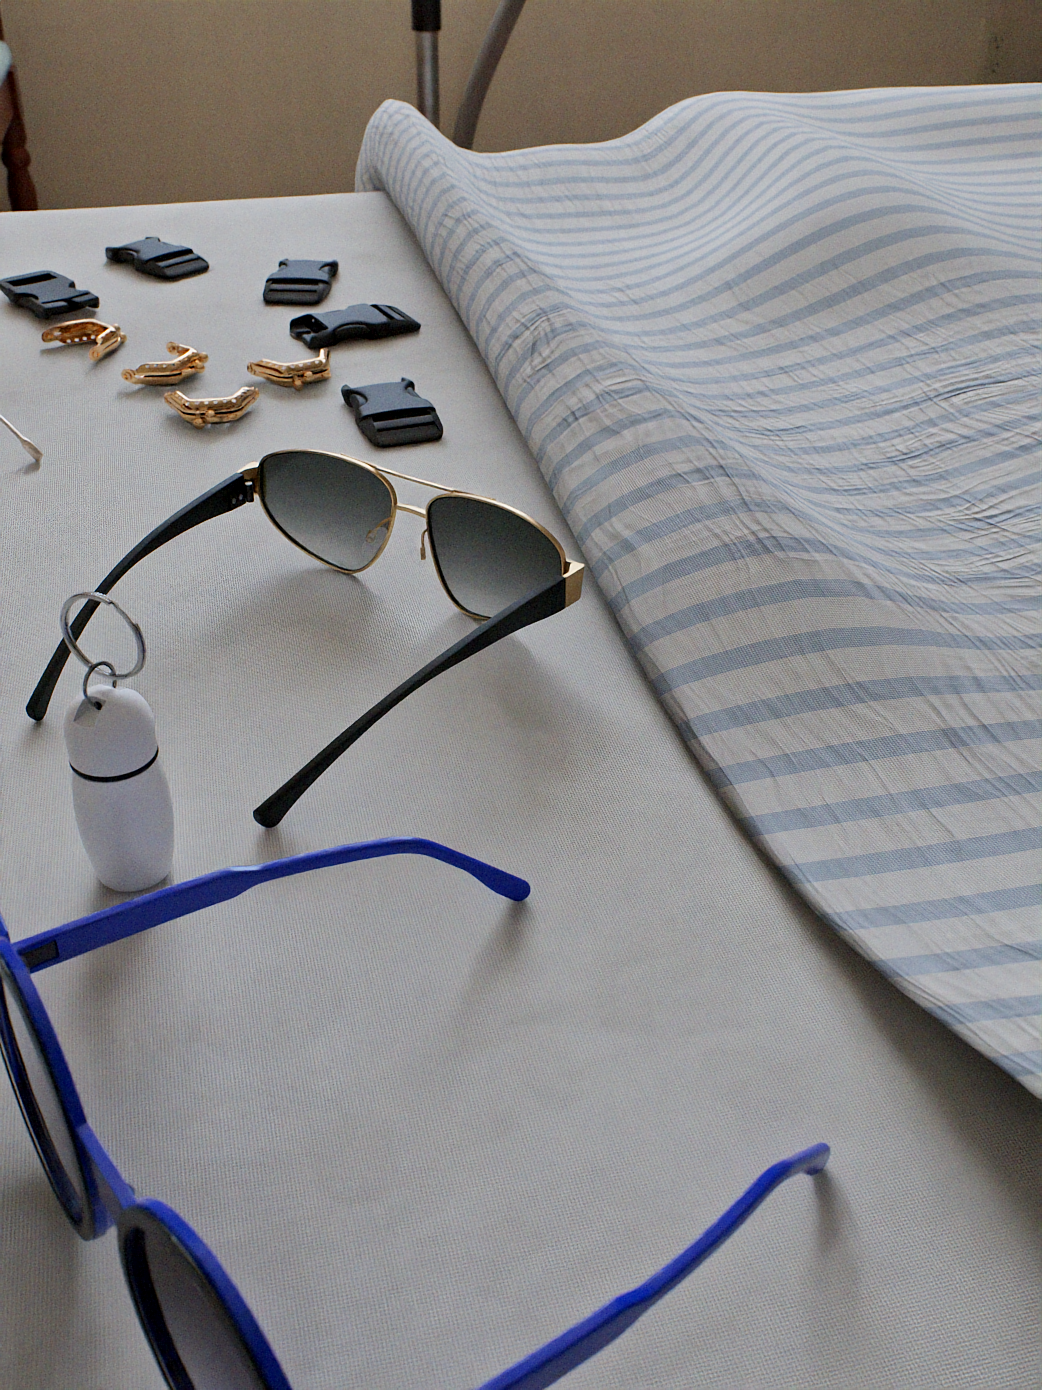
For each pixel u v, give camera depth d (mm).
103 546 560
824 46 2430
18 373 711
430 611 519
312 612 518
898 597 489
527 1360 238
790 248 761
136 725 366
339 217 931
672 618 480
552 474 575
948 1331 285
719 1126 327
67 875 398
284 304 799
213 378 707
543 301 647
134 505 590
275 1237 302
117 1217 258
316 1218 306
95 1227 278
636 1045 347
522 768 440
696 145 952
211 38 2212
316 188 2369
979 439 611
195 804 424
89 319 744
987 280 718
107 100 2227
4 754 445
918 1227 305
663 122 995
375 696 473
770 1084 337
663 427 550
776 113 954
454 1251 299
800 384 682
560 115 2394
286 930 380
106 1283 293
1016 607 503
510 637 504
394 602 524
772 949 374
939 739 438
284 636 504
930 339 692
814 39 2420
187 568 545
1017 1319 287
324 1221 305
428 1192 312
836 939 378
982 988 339
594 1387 275
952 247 738
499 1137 324
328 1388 274
